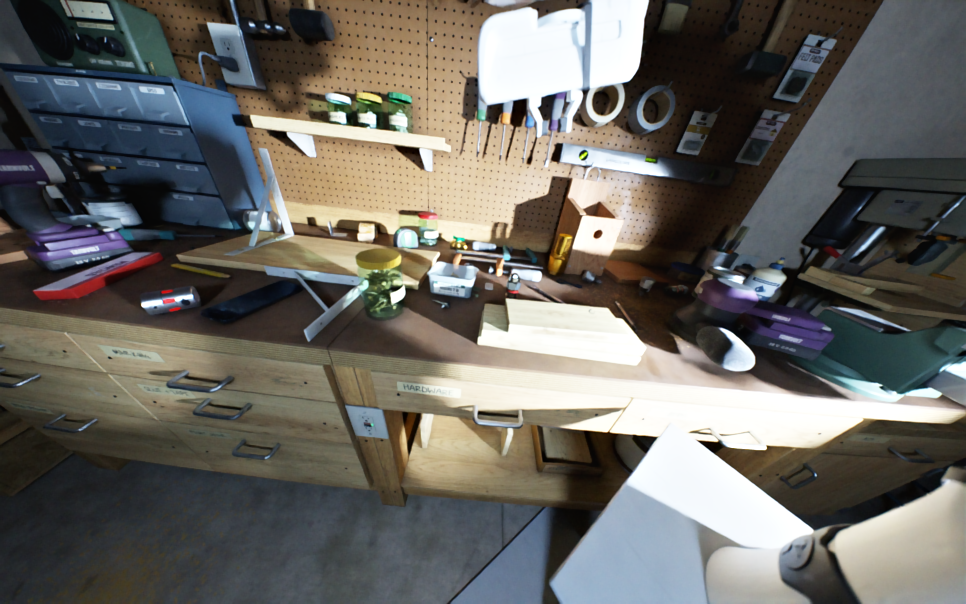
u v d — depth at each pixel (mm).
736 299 440
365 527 783
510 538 804
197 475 839
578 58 263
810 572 172
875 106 679
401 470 737
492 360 380
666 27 570
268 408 504
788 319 433
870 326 405
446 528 808
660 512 290
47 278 419
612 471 858
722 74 639
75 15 515
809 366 451
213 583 632
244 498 804
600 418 476
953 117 681
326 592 650
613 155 730
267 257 571
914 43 605
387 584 680
